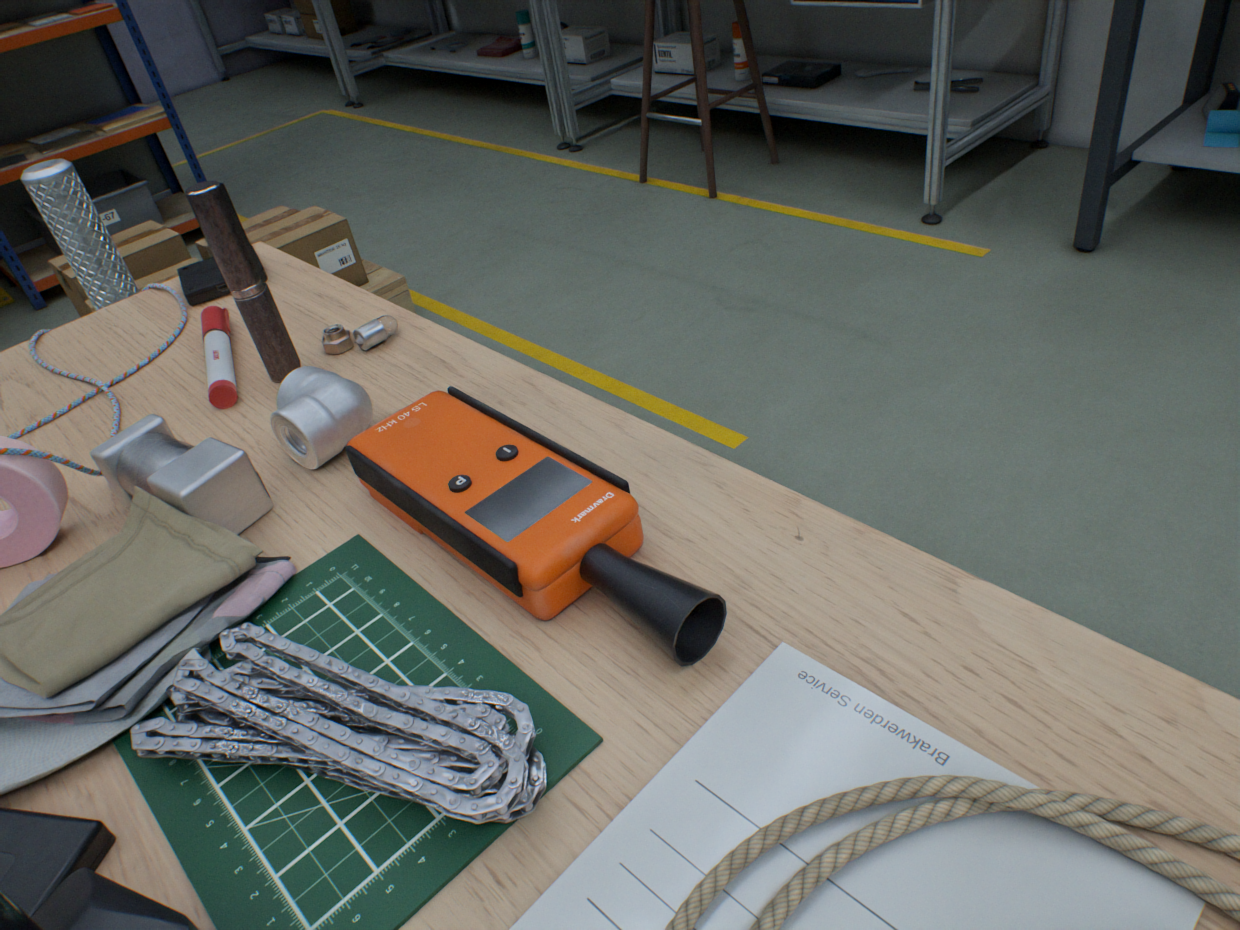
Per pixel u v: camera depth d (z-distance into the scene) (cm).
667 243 280.9
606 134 379.8
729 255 266.9
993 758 29.2
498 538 37.1
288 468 49.6
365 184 377.5
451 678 35.3
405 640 37.3
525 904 27.8
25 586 44.8
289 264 74.2
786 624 35.0
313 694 33.3
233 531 44.9
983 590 34.8
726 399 206.4
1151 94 267.0
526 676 34.7
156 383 60.5
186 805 32.4
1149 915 24.6
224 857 30.5
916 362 206.2
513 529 37.3
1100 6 265.0
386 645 37.3
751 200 297.6
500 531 37.3
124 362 64.0
